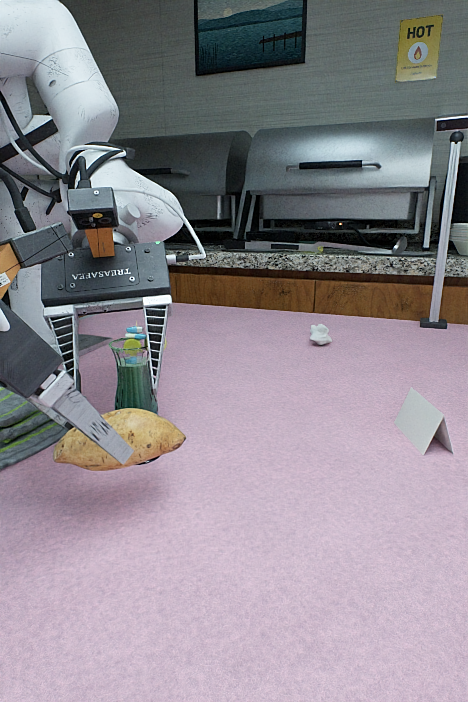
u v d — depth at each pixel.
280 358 0.879
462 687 0.273
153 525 0.415
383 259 1.340
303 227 1.719
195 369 0.821
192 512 0.432
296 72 1.918
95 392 0.720
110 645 0.301
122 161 0.568
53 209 0.826
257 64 1.948
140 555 0.379
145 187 0.583
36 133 0.744
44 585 0.349
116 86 2.213
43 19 0.554
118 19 2.121
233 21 1.942
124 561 0.372
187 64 2.066
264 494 0.459
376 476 0.489
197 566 0.367
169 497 0.455
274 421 0.618
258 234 1.624
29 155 0.761
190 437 0.575
